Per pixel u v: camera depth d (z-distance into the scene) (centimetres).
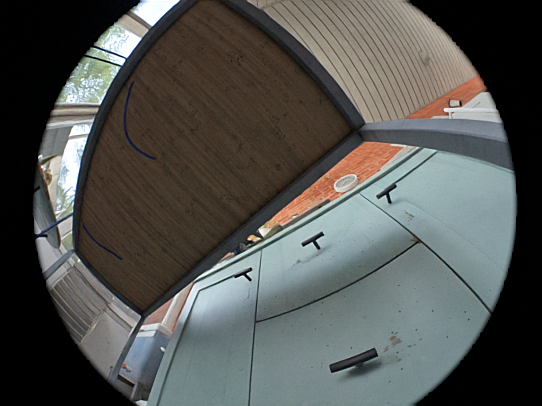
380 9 115.7
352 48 156.5
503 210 10.9
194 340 32.4
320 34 149.9
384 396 8.0
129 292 45.9
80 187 27.2
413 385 7.0
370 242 28.9
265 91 23.9
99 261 40.2
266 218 30.4
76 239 35.4
